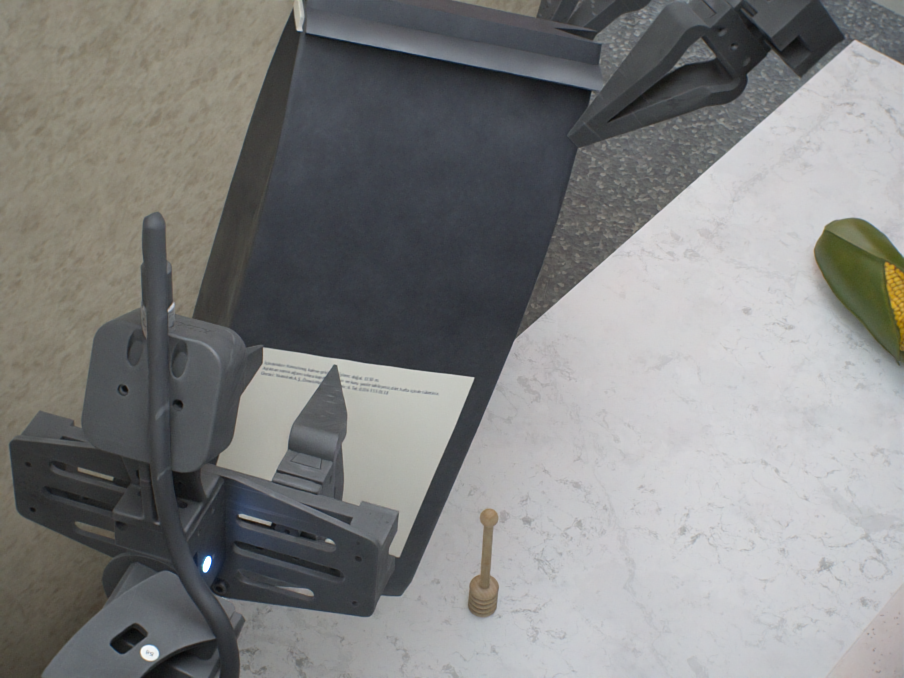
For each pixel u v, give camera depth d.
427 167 0.765
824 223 1.478
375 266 0.784
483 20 0.748
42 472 0.674
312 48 0.734
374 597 0.659
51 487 0.682
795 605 1.228
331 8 0.730
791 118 1.563
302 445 0.679
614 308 1.405
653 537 1.261
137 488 0.630
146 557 0.631
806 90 1.588
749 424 1.333
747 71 0.756
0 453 1.045
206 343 0.580
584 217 2.639
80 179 0.970
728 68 0.753
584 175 2.699
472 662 1.188
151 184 1.025
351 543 0.645
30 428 0.681
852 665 1.184
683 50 0.733
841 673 1.180
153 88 0.979
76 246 0.999
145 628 0.599
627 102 0.754
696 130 2.776
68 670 0.578
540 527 1.263
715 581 1.239
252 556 0.667
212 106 1.033
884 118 1.568
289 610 1.210
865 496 1.293
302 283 0.782
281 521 0.649
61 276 1.002
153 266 0.559
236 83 1.040
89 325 1.049
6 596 1.133
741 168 1.518
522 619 1.212
